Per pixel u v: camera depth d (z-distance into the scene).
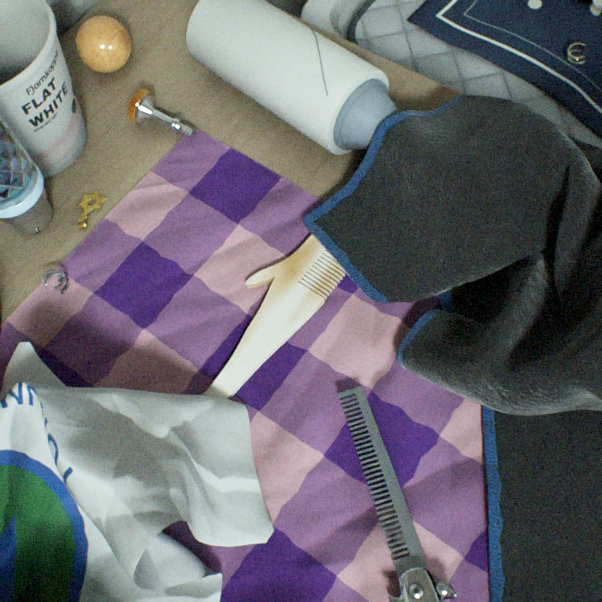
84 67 0.465
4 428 0.301
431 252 0.361
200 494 0.304
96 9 0.486
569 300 0.317
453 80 0.506
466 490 0.326
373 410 0.347
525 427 0.332
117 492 0.277
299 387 0.356
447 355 0.325
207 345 0.371
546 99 0.490
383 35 0.530
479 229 0.347
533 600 0.302
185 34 0.467
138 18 0.478
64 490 0.328
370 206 0.384
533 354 0.308
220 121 0.433
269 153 0.419
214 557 0.327
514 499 0.317
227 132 0.429
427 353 0.333
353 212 0.386
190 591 0.319
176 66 0.456
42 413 0.302
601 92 0.486
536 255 0.338
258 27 0.400
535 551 0.310
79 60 0.468
